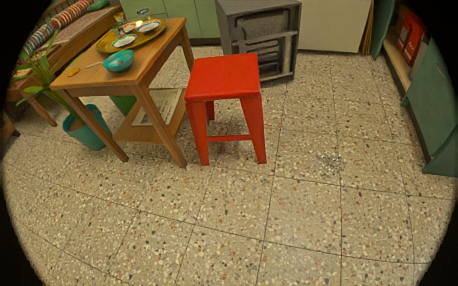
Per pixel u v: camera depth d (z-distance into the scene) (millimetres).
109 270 774
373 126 1047
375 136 1006
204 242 806
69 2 1869
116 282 740
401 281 610
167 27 820
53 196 1032
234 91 698
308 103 1212
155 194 967
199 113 770
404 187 824
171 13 1605
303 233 778
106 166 1114
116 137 991
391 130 1015
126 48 698
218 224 844
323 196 857
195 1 1485
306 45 1485
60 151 1247
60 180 1096
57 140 1321
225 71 781
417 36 1038
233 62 814
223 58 844
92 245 843
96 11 1850
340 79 1318
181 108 1059
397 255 669
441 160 743
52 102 1664
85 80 641
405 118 1051
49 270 778
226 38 1154
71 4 1904
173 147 891
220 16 1165
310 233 774
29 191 1075
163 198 949
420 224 715
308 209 833
